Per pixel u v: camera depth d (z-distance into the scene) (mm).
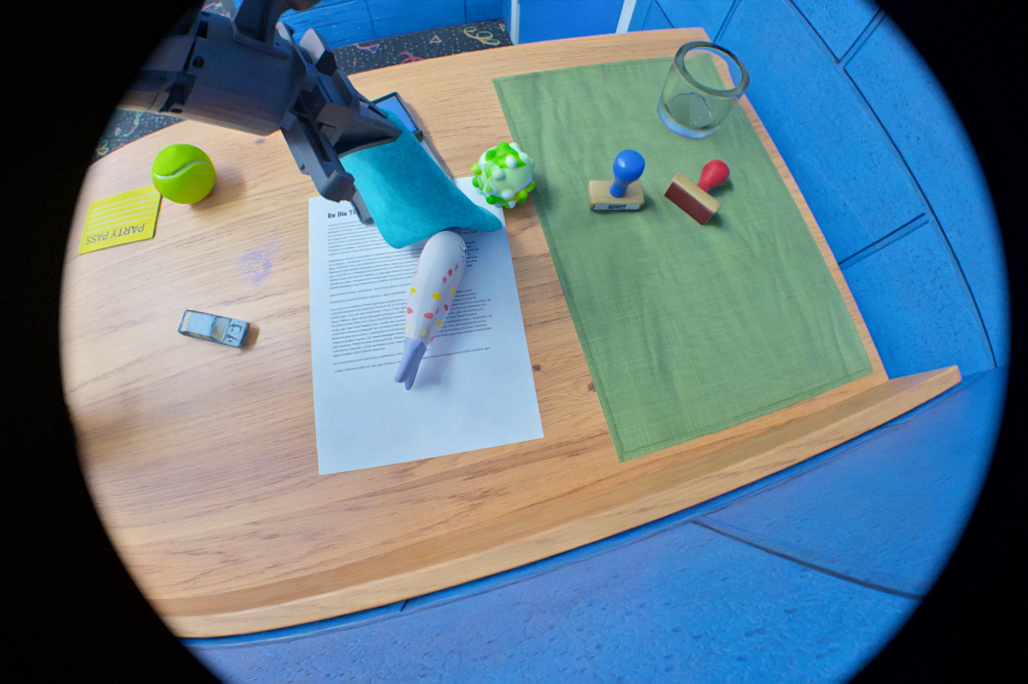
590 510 306
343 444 371
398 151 307
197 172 388
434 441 378
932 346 404
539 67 512
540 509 370
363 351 396
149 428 358
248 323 386
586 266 438
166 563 326
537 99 495
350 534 351
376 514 358
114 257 402
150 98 151
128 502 336
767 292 445
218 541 338
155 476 347
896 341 450
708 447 396
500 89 495
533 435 387
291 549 343
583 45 530
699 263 449
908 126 363
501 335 411
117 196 420
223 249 414
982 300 333
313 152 200
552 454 384
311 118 209
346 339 398
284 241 422
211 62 161
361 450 371
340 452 369
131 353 376
